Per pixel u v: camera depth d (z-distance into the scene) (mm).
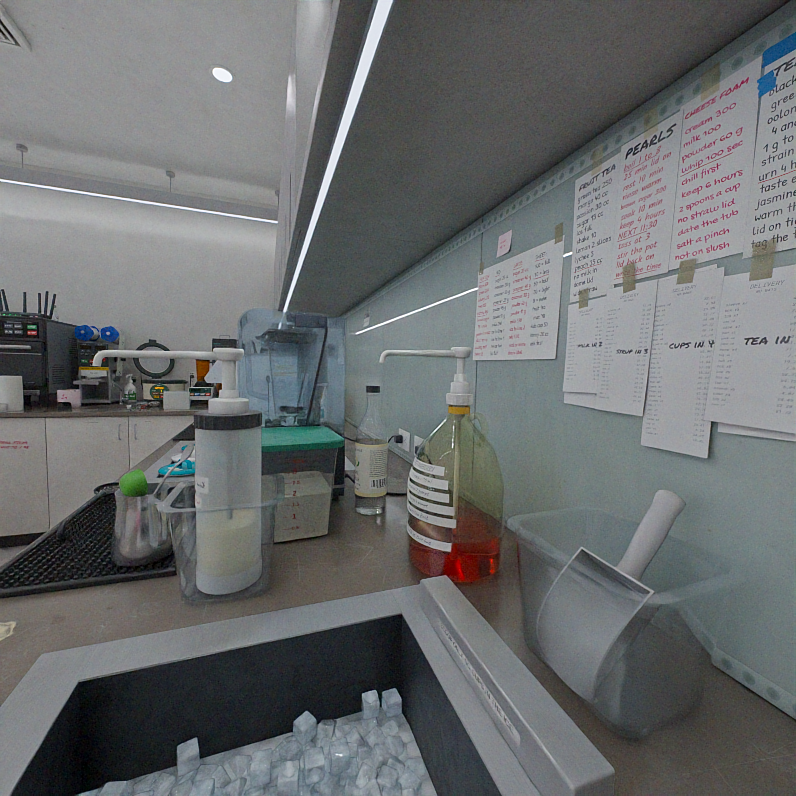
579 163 611
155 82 2097
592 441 587
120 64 1977
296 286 1713
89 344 2928
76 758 381
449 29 408
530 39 418
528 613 513
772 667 378
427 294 1189
